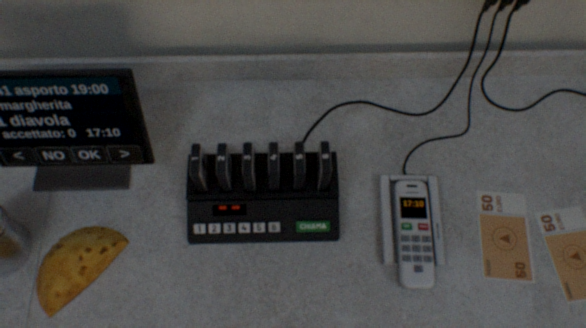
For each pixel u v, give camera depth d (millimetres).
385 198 734
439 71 831
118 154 726
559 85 843
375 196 759
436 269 714
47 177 756
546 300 697
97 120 684
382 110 821
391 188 752
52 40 779
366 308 691
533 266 716
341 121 812
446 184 768
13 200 753
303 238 711
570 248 726
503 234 734
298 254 721
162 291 699
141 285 702
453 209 751
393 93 834
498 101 829
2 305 690
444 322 684
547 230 737
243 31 770
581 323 684
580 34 797
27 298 694
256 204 710
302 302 694
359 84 841
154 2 704
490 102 821
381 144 795
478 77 848
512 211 749
